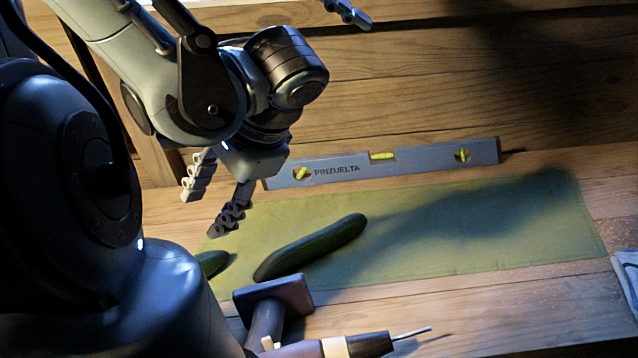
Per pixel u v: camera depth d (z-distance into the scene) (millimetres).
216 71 542
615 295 873
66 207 257
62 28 1018
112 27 497
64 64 265
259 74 607
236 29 1070
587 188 1136
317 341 734
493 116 1275
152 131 556
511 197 1115
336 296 895
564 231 1015
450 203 1105
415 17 1104
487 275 924
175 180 1202
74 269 264
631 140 1354
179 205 1139
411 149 1182
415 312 858
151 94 532
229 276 944
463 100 1247
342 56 1164
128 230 297
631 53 1246
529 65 1232
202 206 1132
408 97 1227
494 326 828
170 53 526
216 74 543
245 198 739
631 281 861
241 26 1069
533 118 1291
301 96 638
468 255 967
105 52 506
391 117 1244
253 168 688
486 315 847
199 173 755
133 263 311
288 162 1153
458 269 937
